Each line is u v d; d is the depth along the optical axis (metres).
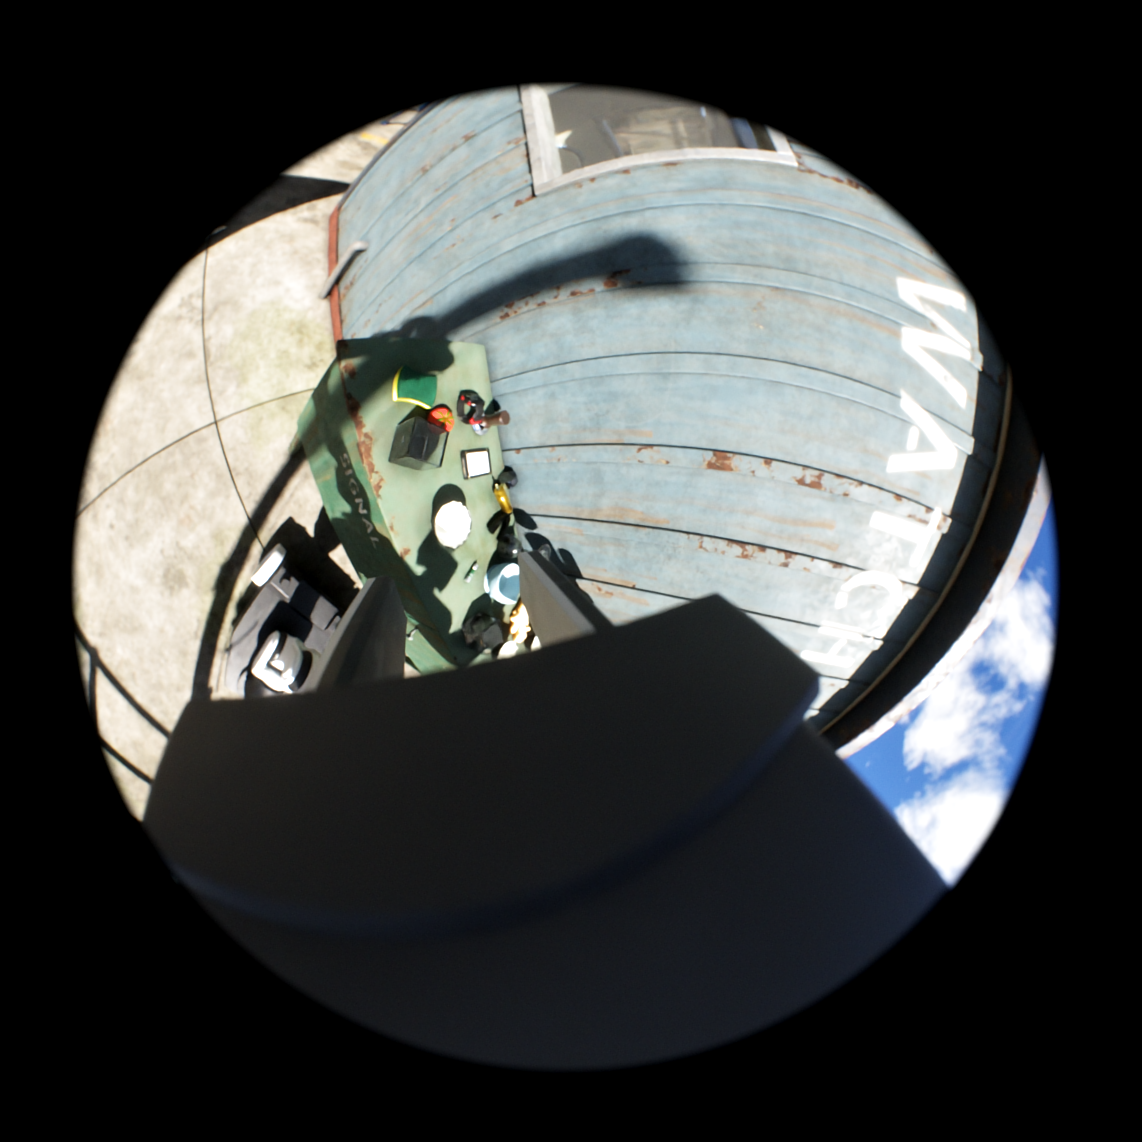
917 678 0.274
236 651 0.486
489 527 0.666
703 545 0.563
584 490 0.636
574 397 0.505
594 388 0.475
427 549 0.519
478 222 0.250
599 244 0.255
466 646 0.686
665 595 0.696
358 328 0.562
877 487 0.275
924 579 0.261
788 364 0.266
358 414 0.304
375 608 0.056
